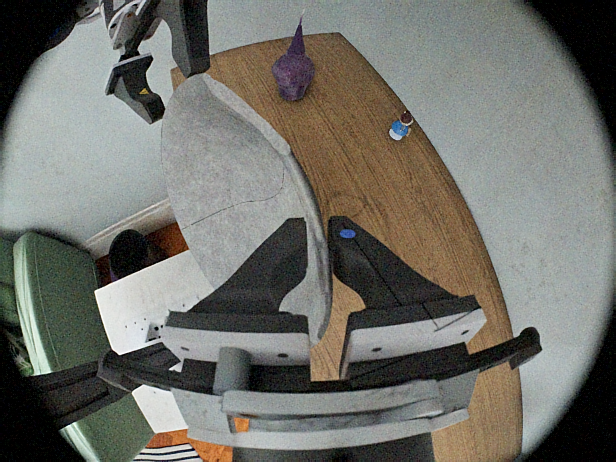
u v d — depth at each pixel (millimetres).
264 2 349
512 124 241
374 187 372
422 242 358
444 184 393
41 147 321
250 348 59
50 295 462
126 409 560
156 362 374
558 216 212
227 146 202
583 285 175
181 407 57
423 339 60
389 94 437
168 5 93
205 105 148
